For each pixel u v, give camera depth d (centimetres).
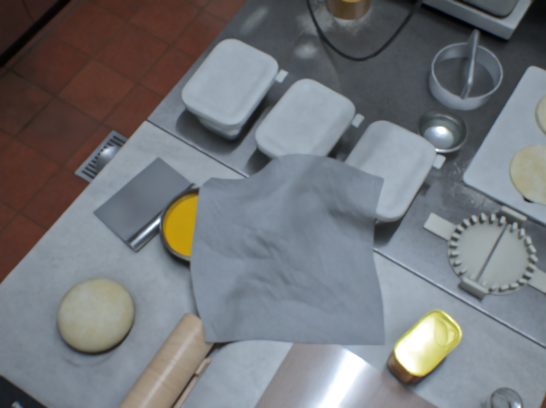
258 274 101.8
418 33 127.9
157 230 107.4
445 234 108.3
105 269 105.8
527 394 97.8
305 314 102.5
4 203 208.4
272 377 98.4
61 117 222.9
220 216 102.1
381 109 120.1
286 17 129.6
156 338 100.9
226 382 98.0
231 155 115.5
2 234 203.6
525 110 118.6
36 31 238.9
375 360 99.6
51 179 212.3
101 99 226.3
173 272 105.6
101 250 107.3
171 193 111.0
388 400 96.9
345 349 100.1
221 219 101.8
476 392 97.8
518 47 126.4
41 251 107.2
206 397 97.0
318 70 123.9
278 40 127.0
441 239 108.6
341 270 103.0
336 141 107.0
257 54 114.0
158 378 90.8
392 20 129.3
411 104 120.6
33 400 95.1
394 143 106.5
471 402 97.2
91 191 112.1
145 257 106.8
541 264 106.8
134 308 100.5
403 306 103.4
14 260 199.9
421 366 91.3
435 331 93.3
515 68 124.2
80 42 237.1
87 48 235.9
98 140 219.0
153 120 118.6
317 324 101.7
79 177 212.7
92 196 111.7
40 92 227.3
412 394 97.3
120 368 98.9
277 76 113.5
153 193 111.3
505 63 124.7
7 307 103.0
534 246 108.2
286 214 100.6
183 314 102.5
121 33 239.2
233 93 110.8
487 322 102.5
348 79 123.0
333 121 108.4
